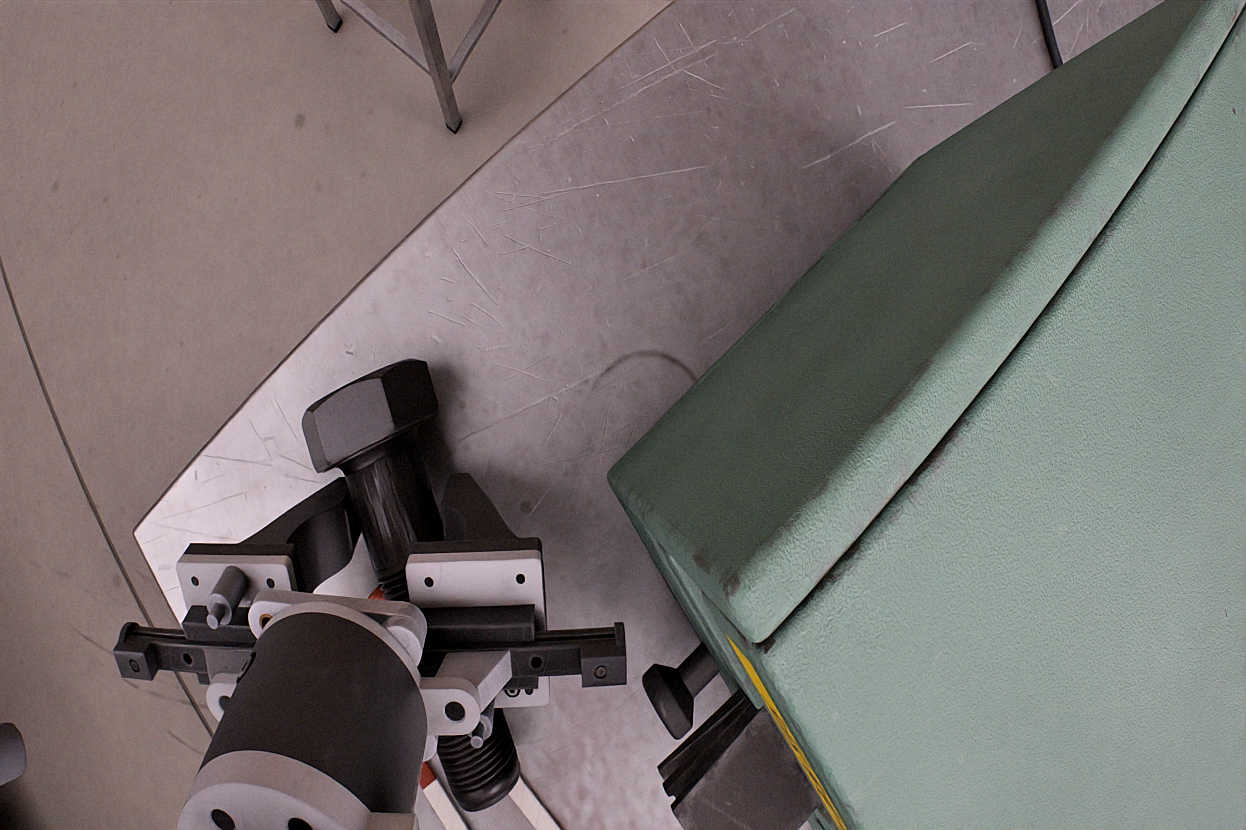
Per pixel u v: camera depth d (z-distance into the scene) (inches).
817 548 3.94
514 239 11.41
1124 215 4.40
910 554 4.05
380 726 5.93
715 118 11.99
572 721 11.49
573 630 7.90
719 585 4.10
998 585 4.16
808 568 3.93
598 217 11.64
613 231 11.68
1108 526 4.33
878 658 4.01
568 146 11.57
